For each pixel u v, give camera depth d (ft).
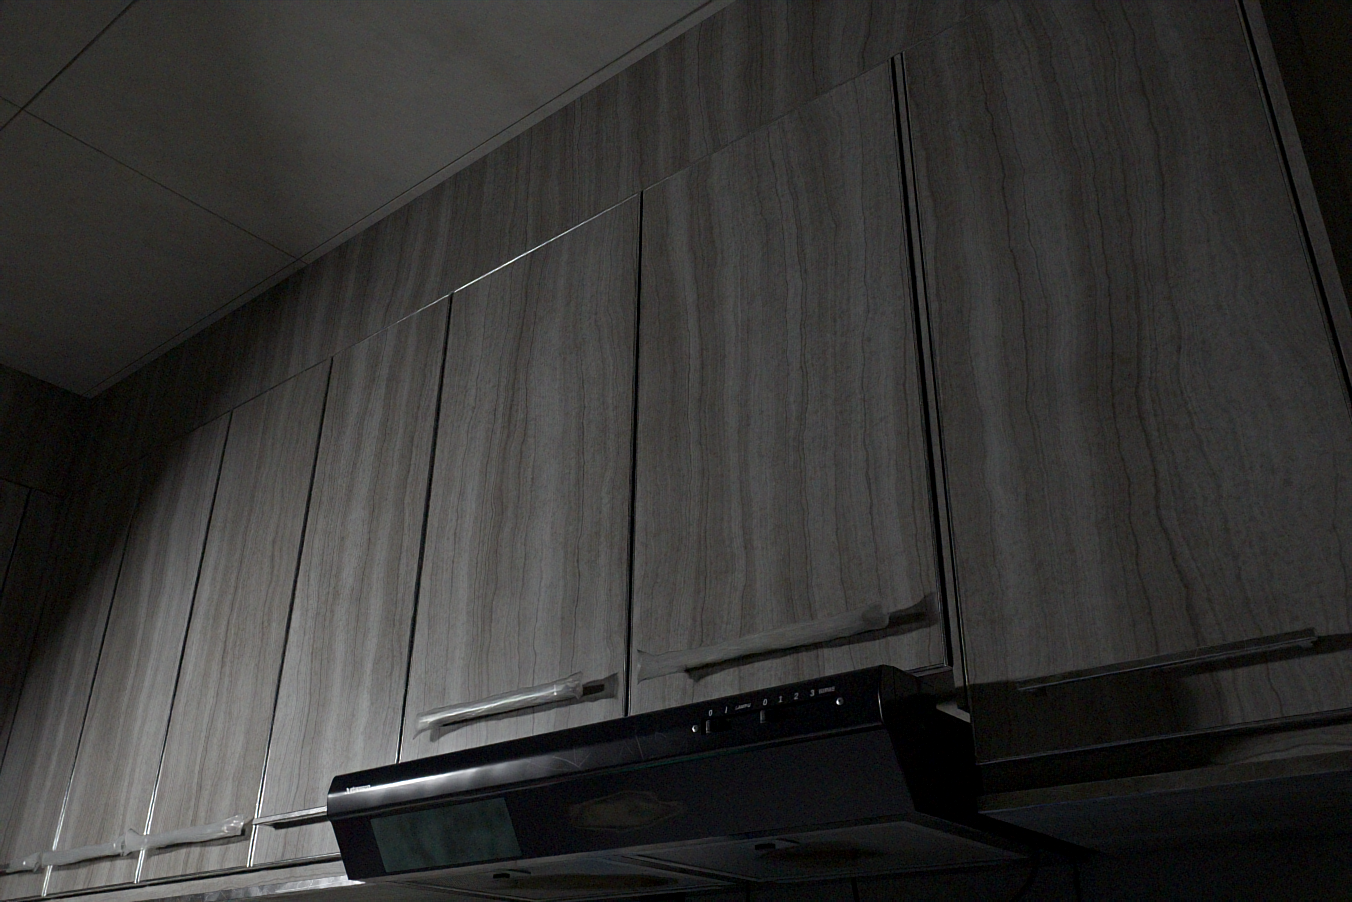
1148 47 4.664
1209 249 4.190
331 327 8.205
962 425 4.590
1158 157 4.457
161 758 7.585
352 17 6.698
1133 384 4.192
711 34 6.579
